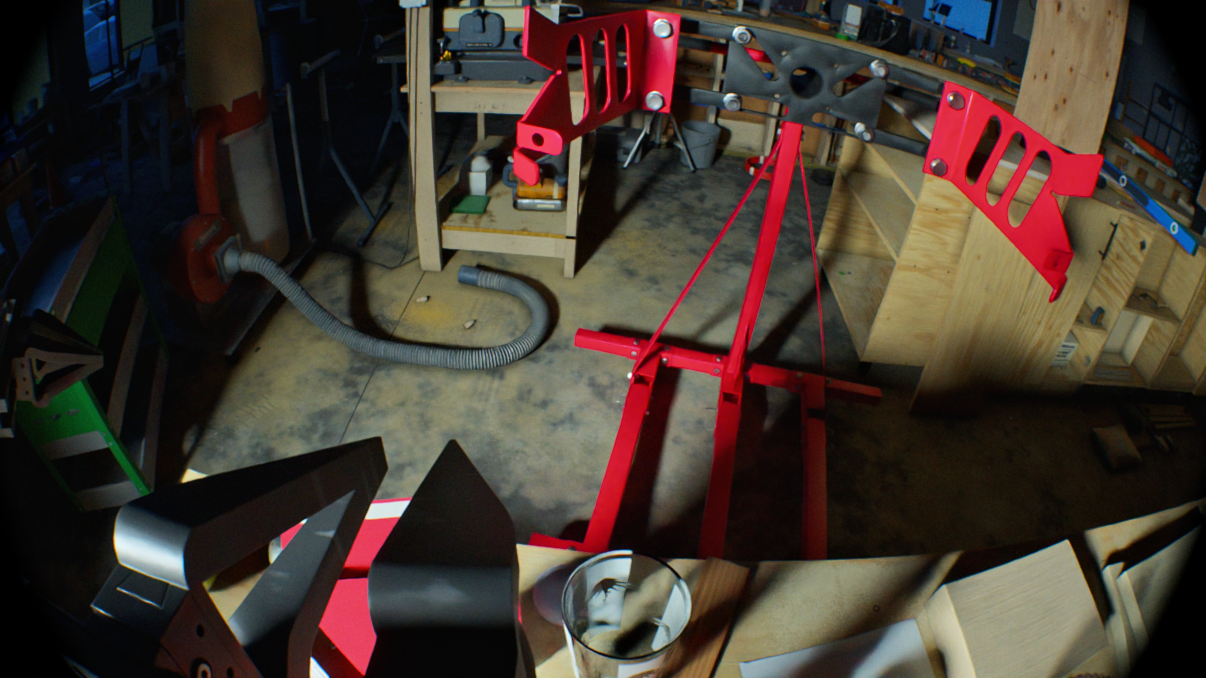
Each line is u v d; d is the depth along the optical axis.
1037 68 1.551
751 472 1.712
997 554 0.439
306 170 3.230
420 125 2.032
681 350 1.942
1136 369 2.046
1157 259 1.795
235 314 1.950
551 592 0.406
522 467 1.675
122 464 1.163
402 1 1.684
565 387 1.951
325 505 0.111
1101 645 0.295
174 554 0.065
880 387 2.046
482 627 0.064
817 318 2.363
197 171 1.635
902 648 0.373
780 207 1.499
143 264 2.351
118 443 1.136
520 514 1.545
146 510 0.070
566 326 2.203
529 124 0.873
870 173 2.325
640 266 2.564
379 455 0.139
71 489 1.121
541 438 1.769
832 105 1.225
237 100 1.690
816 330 2.296
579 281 2.440
